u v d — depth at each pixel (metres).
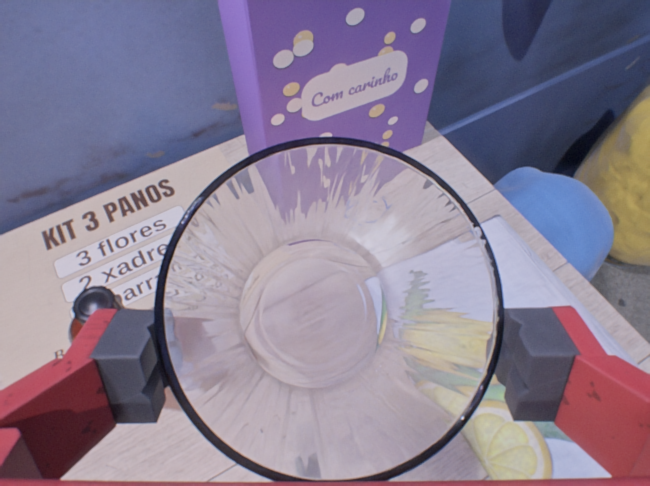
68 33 0.541
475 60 0.975
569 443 0.489
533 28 0.998
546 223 1.000
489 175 1.394
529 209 1.018
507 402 0.101
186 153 0.761
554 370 0.091
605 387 0.084
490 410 0.501
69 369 0.086
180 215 0.665
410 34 0.560
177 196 0.684
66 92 0.590
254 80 0.515
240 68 0.554
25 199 0.668
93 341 0.093
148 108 0.667
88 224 0.658
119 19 0.560
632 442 0.082
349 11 0.498
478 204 0.677
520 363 0.093
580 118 1.439
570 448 0.485
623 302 1.420
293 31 0.486
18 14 0.501
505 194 1.077
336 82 0.564
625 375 0.083
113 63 0.595
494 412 0.500
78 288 0.604
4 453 0.069
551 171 1.631
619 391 0.082
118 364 0.090
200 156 0.725
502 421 0.495
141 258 0.628
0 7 0.487
